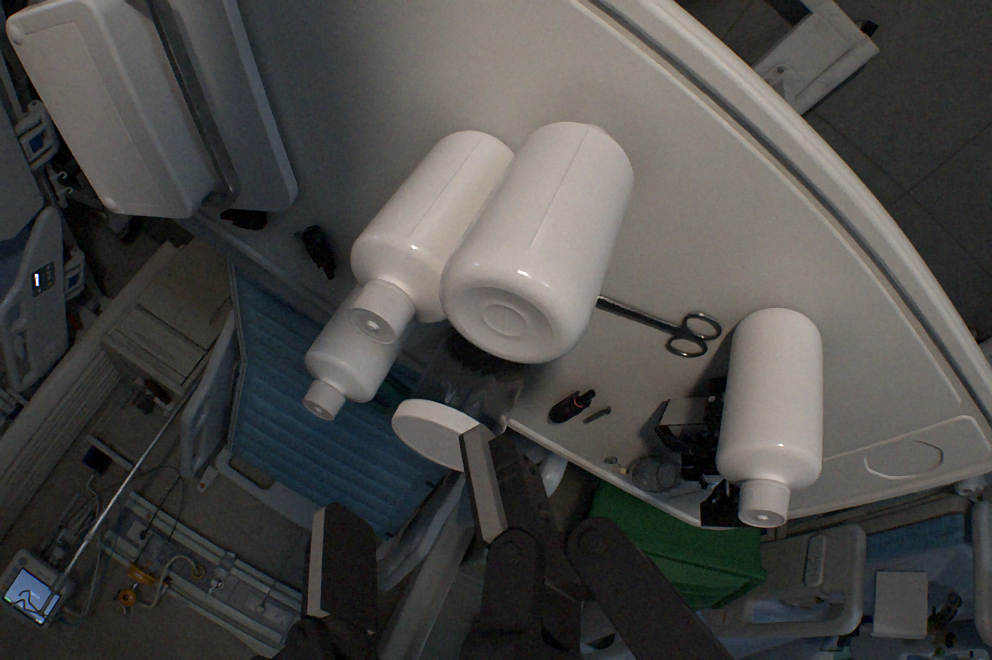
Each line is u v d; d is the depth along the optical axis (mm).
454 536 2223
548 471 1000
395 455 1794
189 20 276
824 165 231
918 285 253
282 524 2286
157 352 1999
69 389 1860
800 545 1386
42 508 1836
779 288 299
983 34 743
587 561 94
